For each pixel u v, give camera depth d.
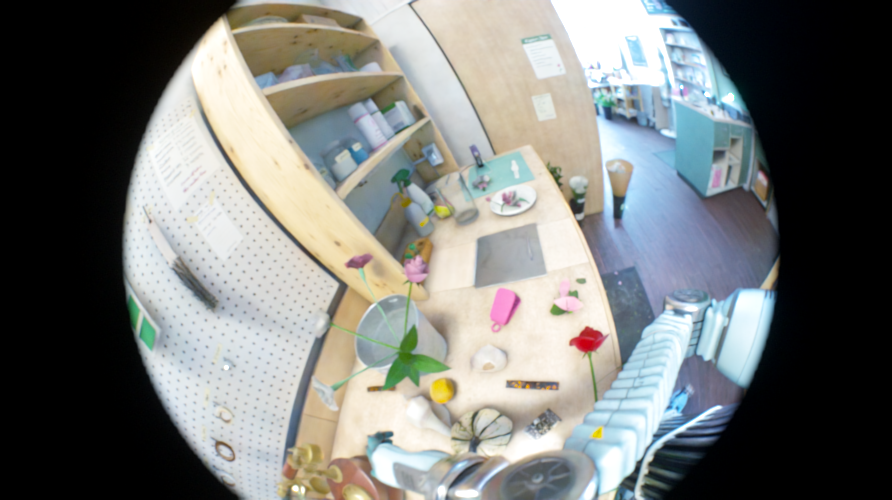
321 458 0.161
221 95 0.123
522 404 0.273
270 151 0.254
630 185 1.478
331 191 0.333
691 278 0.677
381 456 0.109
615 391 0.099
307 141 0.505
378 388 0.402
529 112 1.064
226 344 0.196
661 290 0.814
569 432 0.195
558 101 0.956
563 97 0.925
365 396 0.410
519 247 0.529
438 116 1.163
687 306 0.126
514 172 0.817
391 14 0.594
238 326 0.239
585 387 0.239
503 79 0.930
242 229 0.293
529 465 0.062
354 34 0.417
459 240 0.678
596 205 1.466
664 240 0.974
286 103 0.277
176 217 0.117
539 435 0.215
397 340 0.406
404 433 0.307
